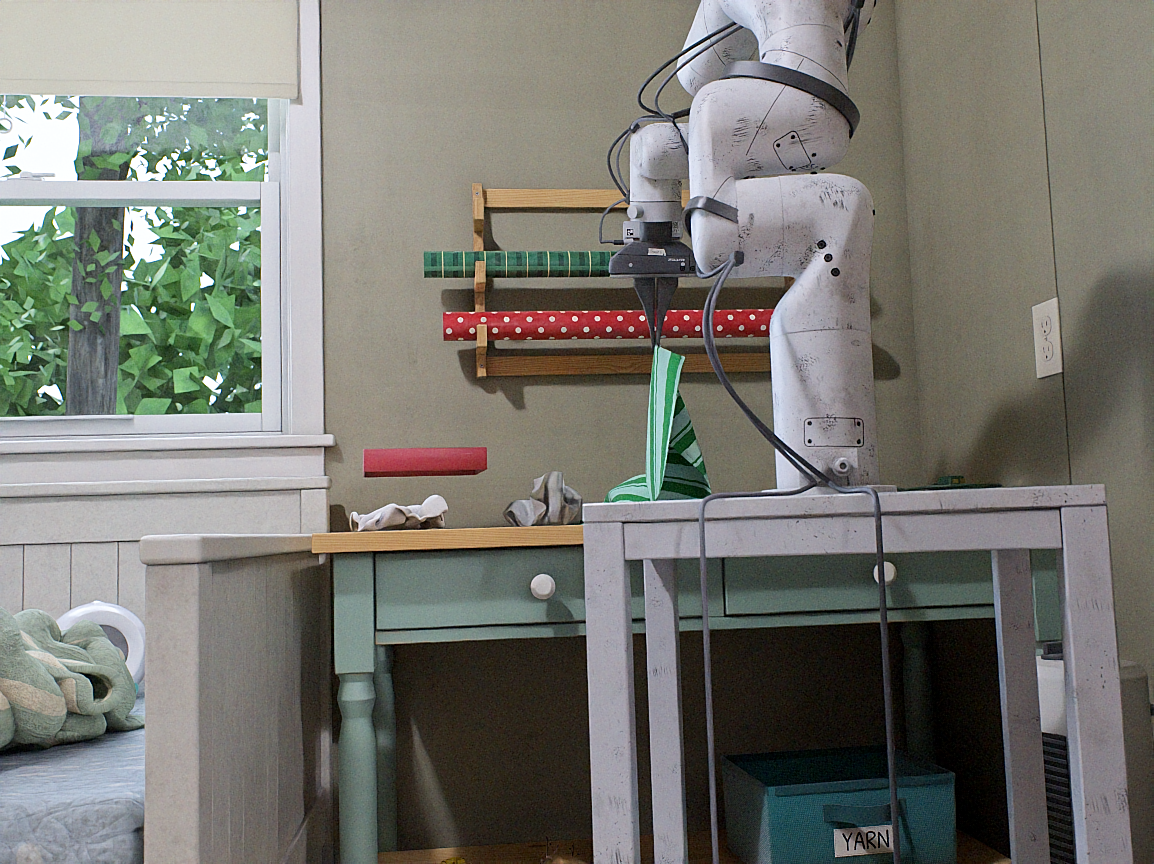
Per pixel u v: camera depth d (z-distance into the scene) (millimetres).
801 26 1065
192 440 1934
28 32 1971
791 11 1072
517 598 1478
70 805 962
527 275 1979
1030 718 1119
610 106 2115
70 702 1184
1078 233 1578
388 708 1889
